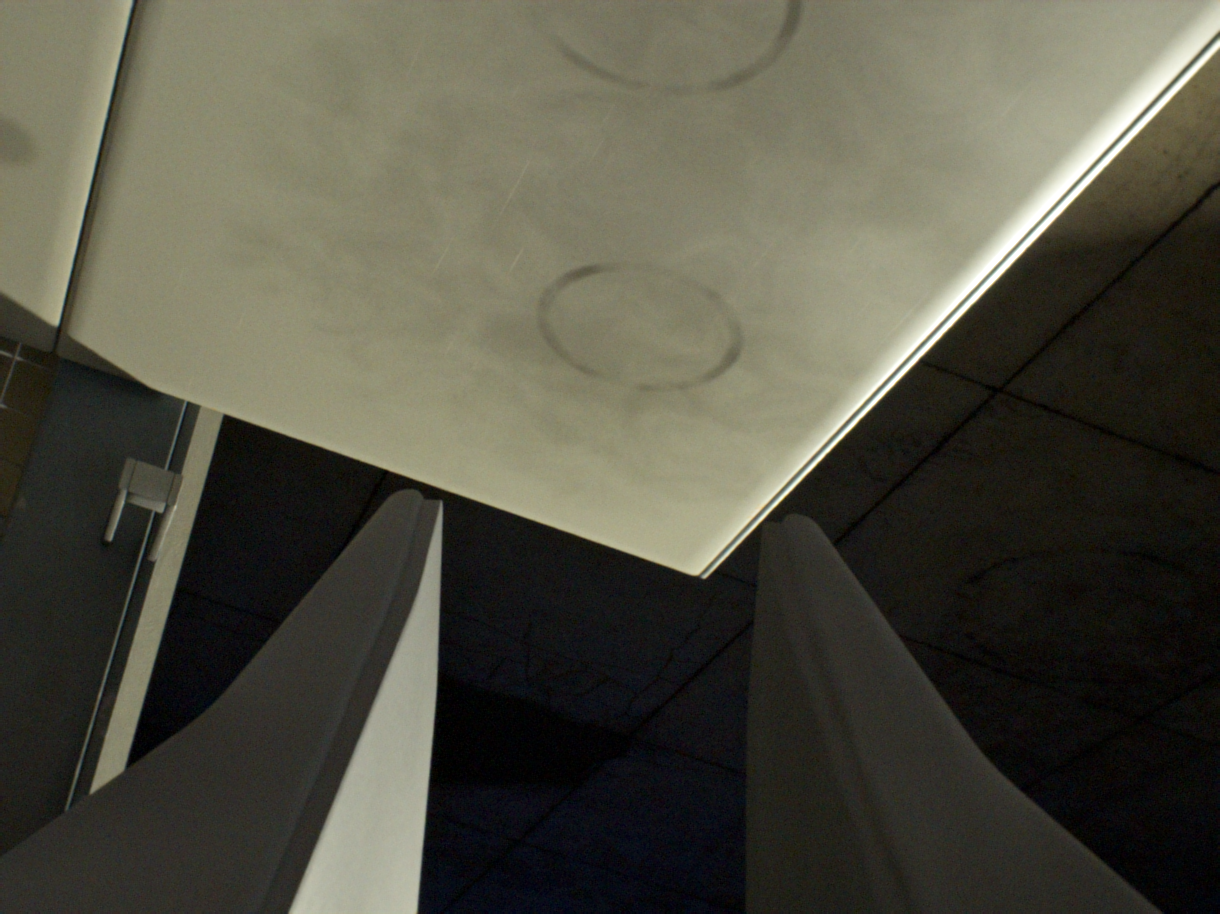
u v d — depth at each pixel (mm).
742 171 569
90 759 673
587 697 3191
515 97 561
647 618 2924
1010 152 542
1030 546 2558
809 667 88
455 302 650
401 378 694
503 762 3489
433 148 587
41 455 712
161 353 711
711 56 533
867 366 637
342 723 81
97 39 574
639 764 3374
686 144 564
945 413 2347
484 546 2834
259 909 67
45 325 710
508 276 633
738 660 2982
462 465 736
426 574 98
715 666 3013
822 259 596
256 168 611
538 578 2884
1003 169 548
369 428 727
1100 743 2987
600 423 695
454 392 696
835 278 602
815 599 94
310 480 2769
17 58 588
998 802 76
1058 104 523
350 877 80
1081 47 505
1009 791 77
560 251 617
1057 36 504
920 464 2450
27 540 695
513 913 4139
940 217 570
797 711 88
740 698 3088
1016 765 3102
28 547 694
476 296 645
